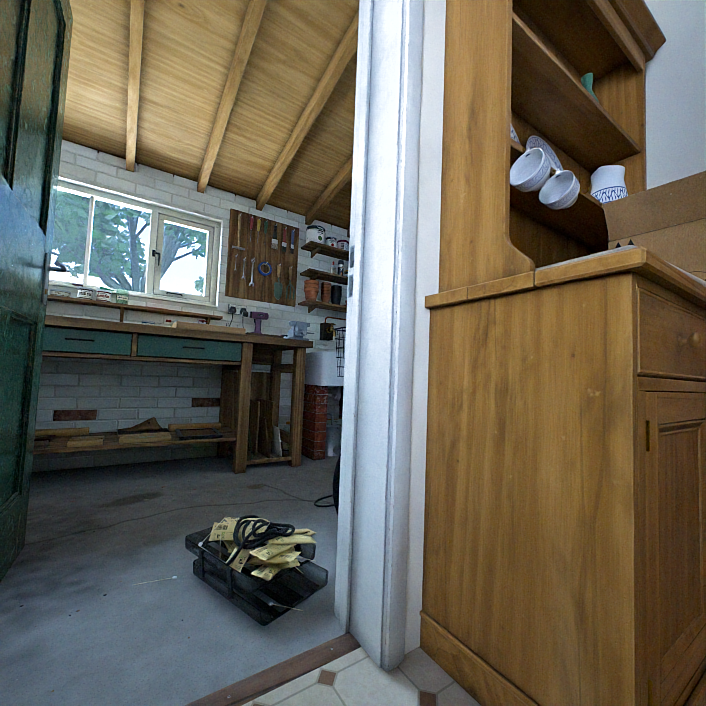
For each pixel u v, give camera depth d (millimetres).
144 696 692
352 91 2068
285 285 3005
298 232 3087
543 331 648
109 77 1886
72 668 749
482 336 759
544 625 613
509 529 678
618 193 1169
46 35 1098
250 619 919
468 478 765
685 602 669
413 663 798
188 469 2275
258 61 1866
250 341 2263
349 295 991
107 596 988
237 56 1754
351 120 2256
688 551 688
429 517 851
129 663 768
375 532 825
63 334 1765
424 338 887
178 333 2028
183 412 2554
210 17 1660
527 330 674
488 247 796
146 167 2463
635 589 515
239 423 2238
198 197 2651
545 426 634
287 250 3024
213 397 2678
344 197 2970
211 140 2243
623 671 516
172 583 1060
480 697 700
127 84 1929
